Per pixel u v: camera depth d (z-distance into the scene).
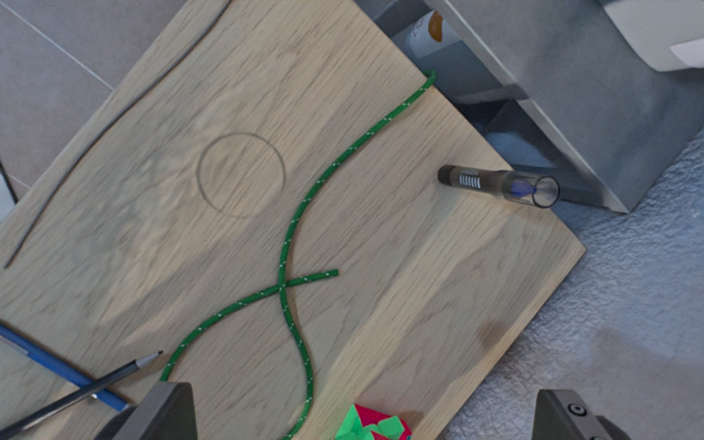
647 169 0.373
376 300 0.352
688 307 0.310
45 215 0.281
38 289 0.288
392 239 0.346
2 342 0.289
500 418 0.371
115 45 1.047
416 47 0.625
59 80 1.031
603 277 0.381
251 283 0.324
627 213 0.405
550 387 0.353
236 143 0.303
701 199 0.357
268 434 0.350
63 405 0.292
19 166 1.043
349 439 0.338
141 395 0.318
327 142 0.319
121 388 0.314
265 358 0.338
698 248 0.332
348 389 0.361
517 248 0.378
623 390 0.308
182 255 0.307
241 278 0.321
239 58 0.293
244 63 0.294
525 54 0.324
